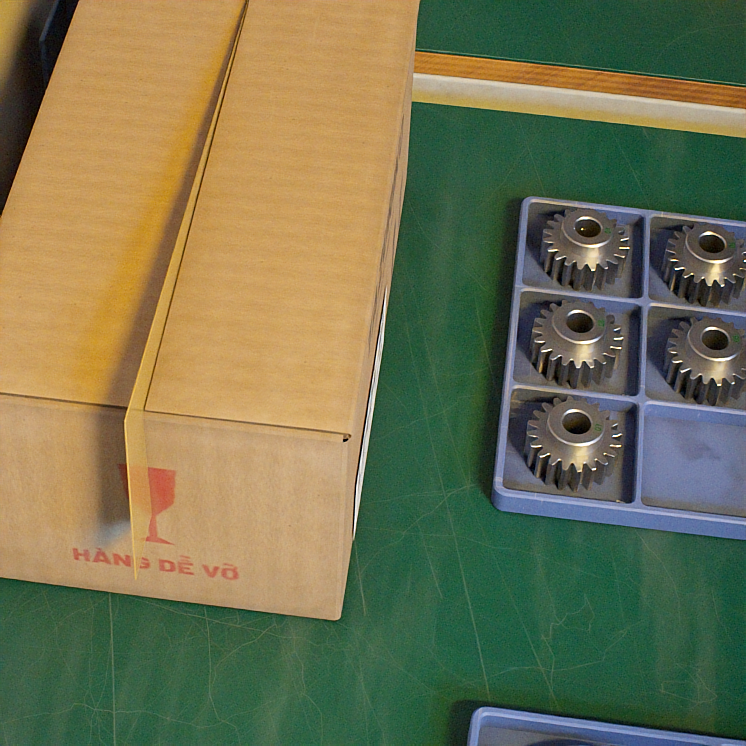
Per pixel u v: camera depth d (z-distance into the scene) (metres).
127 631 0.590
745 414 0.637
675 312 0.671
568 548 0.612
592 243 0.675
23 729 0.566
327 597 0.581
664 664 0.582
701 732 0.566
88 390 0.527
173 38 0.630
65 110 0.605
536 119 0.750
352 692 0.576
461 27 0.789
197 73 0.618
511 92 0.789
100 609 0.595
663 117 0.786
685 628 0.591
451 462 0.635
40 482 0.555
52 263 0.560
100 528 0.570
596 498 0.621
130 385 0.528
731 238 0.677
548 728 0.559
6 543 0.584
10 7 0.710
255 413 0.522
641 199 0.720
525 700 0.574
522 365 0.660
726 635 0.589
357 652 0.585
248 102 0.608
